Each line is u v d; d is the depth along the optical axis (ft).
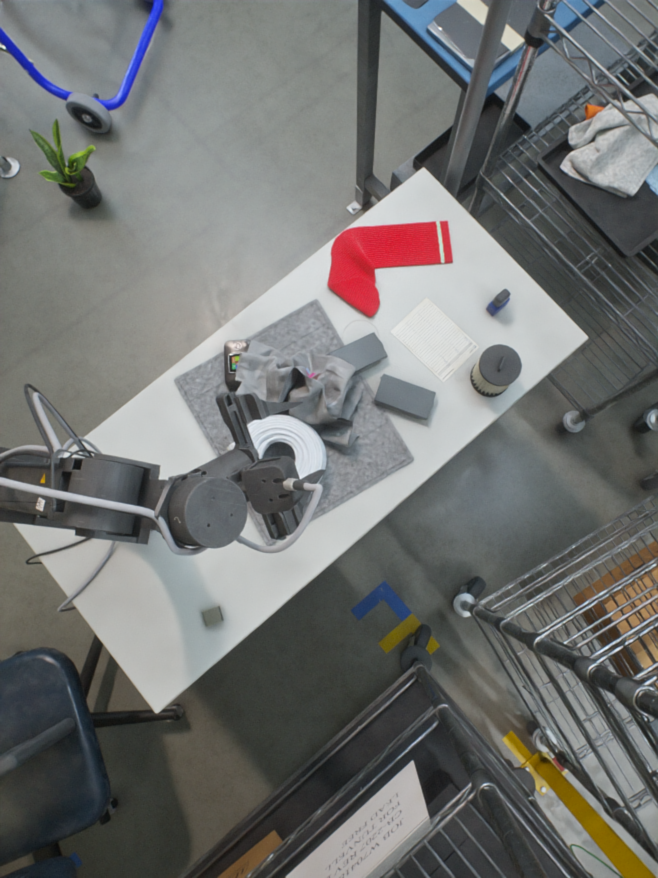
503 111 3.551
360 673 5.796
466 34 3.692
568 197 4.079
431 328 3.826
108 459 1.700
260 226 6.588
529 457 6.134
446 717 3.438
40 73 6.427
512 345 3.806
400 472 3.677
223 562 3.596
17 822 4.179
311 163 6.711
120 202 6.652
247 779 5.644
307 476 2.269
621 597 4.243
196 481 1.663
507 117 3.565
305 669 5.807
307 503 3.635
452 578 5.939
